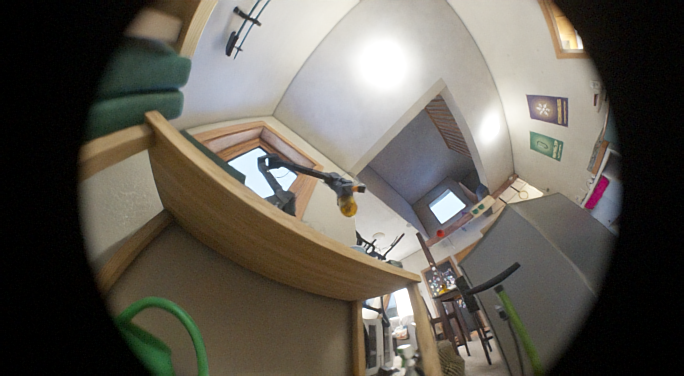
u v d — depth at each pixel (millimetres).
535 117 842
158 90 107
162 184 190
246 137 1027
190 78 334
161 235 220
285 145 1331
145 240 149
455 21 793
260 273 422
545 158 976
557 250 151
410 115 1562
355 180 2615
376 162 4616
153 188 251
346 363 335
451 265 2954
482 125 1530
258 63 700
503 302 223
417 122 3821
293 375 212
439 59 1128
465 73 1167
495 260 432
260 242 286
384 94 1435
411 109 1519
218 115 711
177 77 128
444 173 4822
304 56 1111
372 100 1480
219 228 268
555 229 211
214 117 684
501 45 634
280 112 1530
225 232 276
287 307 411
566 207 264
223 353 152
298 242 275
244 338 229
